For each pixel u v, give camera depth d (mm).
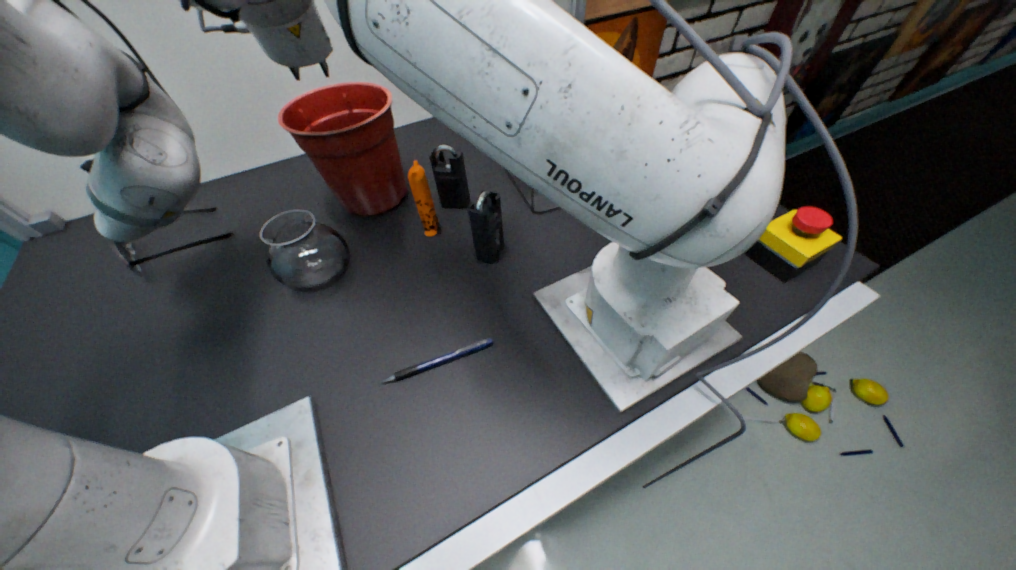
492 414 383
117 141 330
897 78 1988
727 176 152
